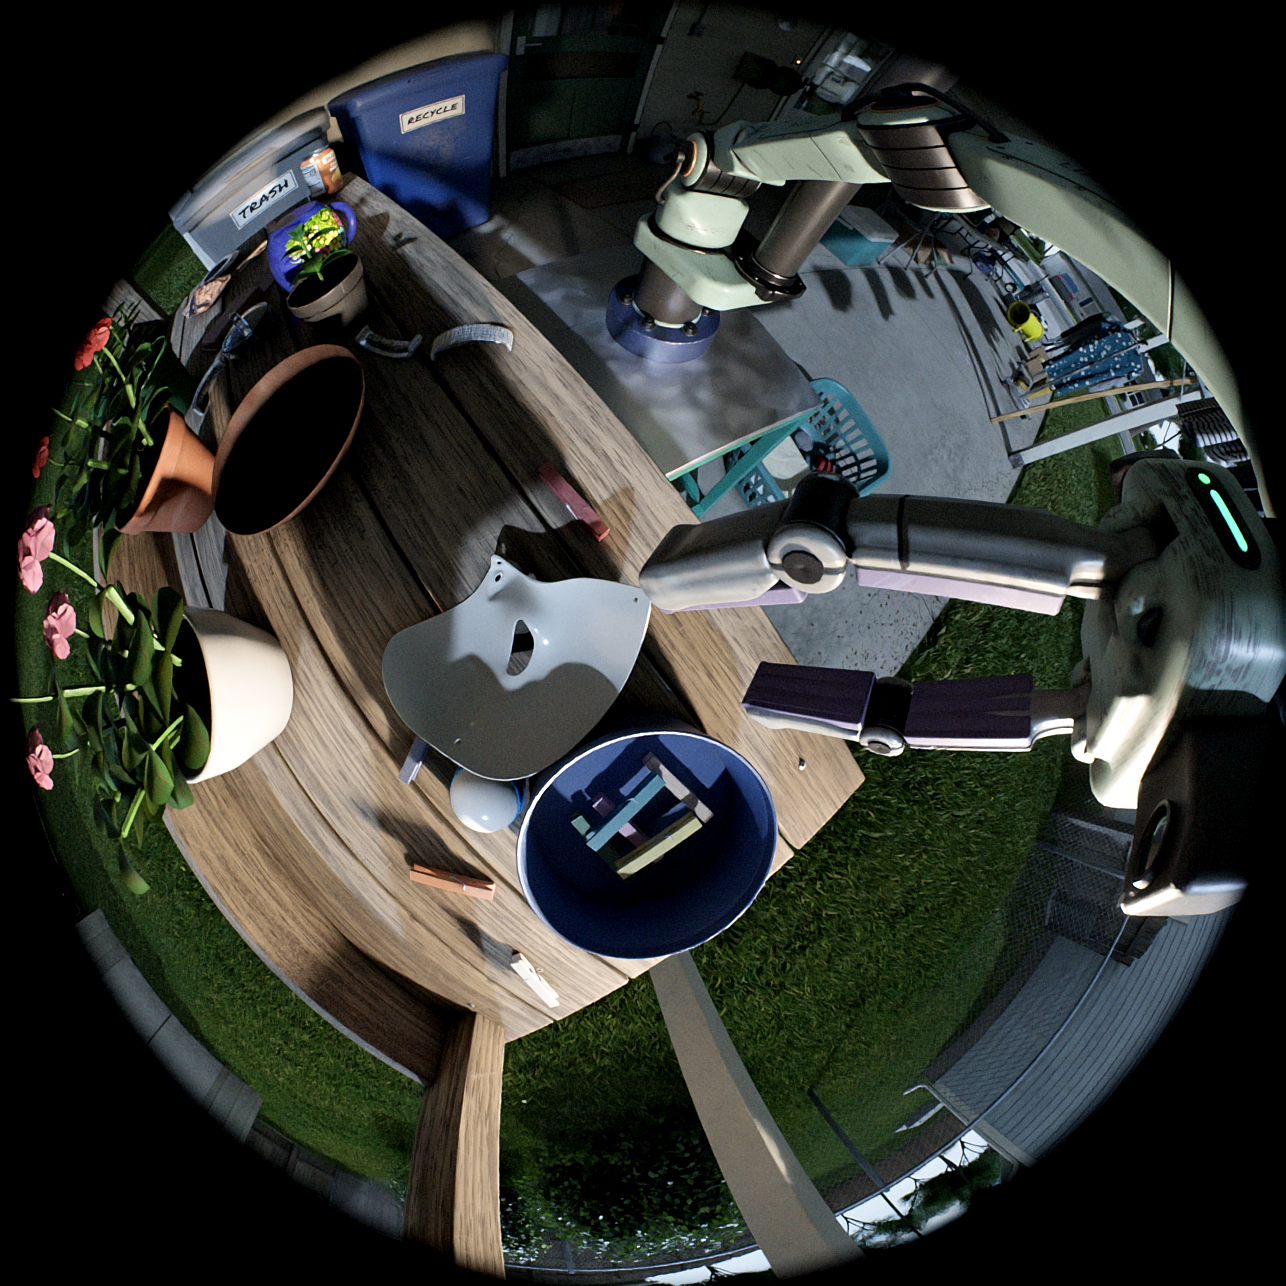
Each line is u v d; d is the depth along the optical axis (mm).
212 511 196
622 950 214
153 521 120
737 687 305
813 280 1356
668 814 285
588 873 271
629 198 1134
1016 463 1657
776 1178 138
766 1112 299
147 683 79
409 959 239
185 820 130
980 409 1640
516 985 261
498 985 260
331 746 234
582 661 244
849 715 81
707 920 235
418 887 247
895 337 1468
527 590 248
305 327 210
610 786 275
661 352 436
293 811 222
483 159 592
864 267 1473
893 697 79
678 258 278
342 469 236
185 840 119
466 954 252
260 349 195
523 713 235
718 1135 257
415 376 247
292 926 178
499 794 233
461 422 258
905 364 1467
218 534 201
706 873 284
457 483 259
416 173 491
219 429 190
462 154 512
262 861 195
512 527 269
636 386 452
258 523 193
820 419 1309
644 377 454
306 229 110
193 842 127
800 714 91
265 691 181
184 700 129
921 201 66
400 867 244
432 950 246
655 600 80
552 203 1063
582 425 279
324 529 234
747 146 115
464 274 251
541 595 243
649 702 289
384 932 236
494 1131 120
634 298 395
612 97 591
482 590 260
